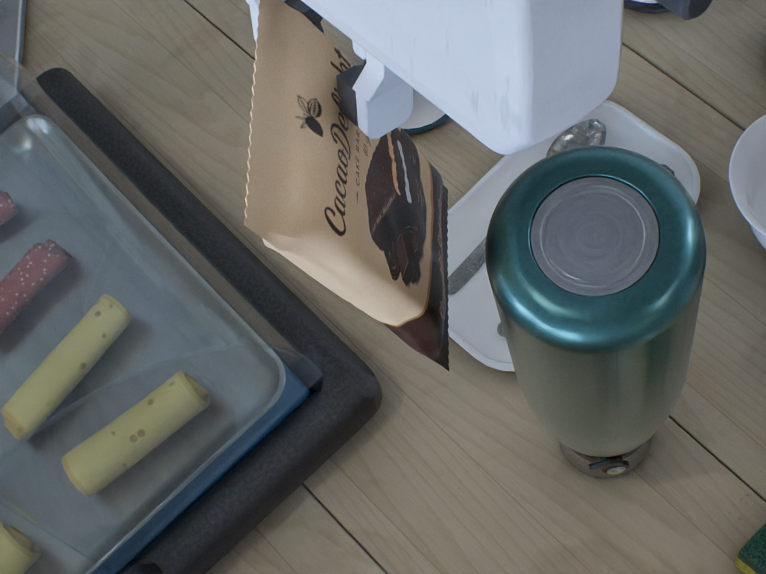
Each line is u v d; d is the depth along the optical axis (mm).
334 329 673
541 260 382
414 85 300
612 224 382
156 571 585
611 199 385
